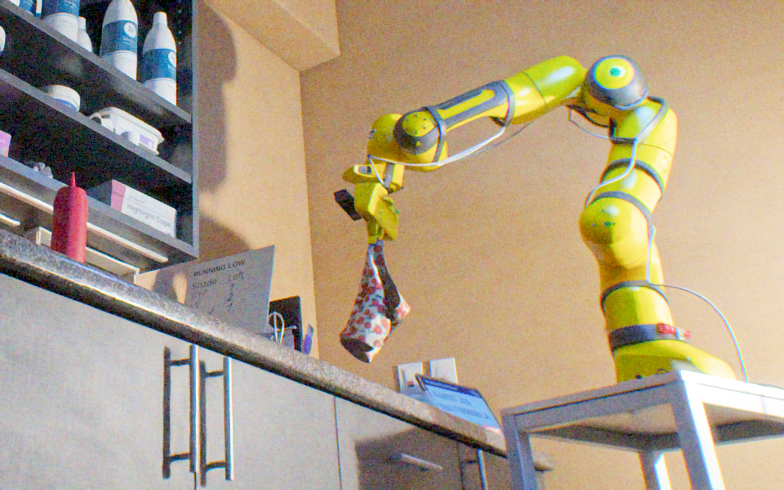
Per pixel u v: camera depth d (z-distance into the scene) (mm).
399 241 2626
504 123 1913
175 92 1986
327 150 2940
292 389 1419
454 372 2361
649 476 1766
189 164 1933
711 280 2024
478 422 2151
